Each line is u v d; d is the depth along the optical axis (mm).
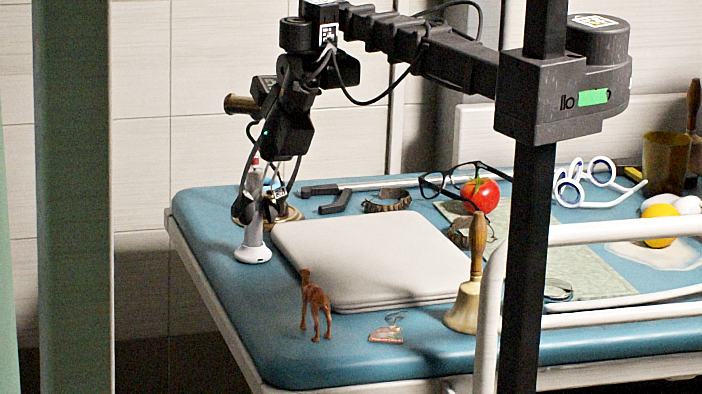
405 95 3109
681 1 3072
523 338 2134
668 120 3089
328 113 3078
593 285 2524
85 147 1233
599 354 2375
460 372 2324
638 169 2980
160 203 3046
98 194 1248
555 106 2021
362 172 3136
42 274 1275
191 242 2682
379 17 2322
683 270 2601
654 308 2319
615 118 3057
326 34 2358
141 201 3034
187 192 2827
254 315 2392
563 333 2376
